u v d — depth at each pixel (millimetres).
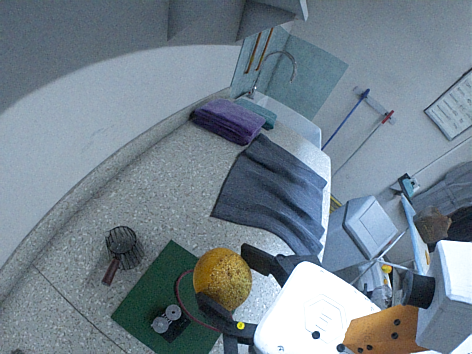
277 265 153
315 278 110
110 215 390
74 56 143
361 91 494
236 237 376
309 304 100
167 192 410
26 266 344
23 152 204
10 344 299
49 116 196
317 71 641
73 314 324
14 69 104
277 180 433
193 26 204
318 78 686
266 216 386
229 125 437
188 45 252
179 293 334
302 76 771
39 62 119
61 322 319
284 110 786
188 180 423
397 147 540
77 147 287
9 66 96
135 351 306
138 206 397
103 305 331
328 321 86
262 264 166
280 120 865
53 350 301
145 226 381
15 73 109
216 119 446
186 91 404
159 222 384
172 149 462
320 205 412
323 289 101
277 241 375
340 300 89
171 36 197
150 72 264
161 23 166
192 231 378
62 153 269
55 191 315
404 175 609
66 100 197
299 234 363
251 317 323
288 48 630
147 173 429
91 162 346
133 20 137
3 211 236
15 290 336
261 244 372
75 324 318
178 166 439
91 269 352
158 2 121
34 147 214
